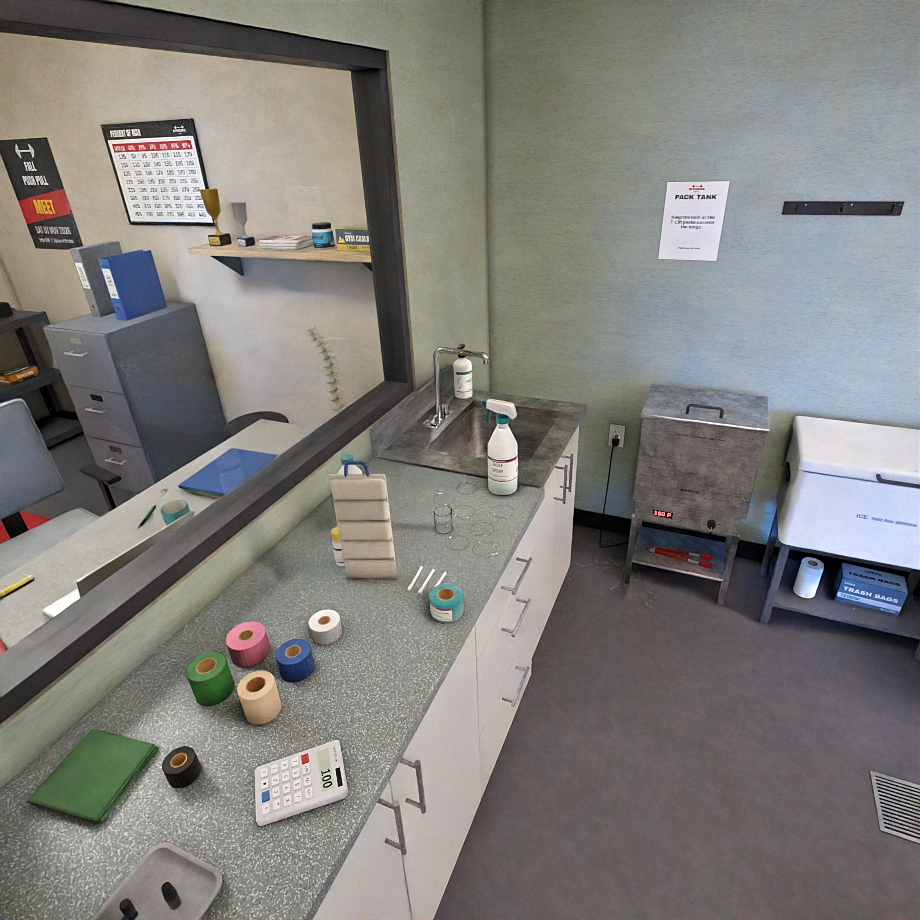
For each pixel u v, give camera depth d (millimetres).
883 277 2101
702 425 2215
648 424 2297
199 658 1147
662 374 2575
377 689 1151
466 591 1384
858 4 1809
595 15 2080
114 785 982
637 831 1760
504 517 1641
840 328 2227
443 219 2184
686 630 2445
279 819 934
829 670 2239
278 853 894
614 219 2363
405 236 1950
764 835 1736
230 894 848
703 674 2247
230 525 1429
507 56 2246
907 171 1943
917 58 1812
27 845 920
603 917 1573
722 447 2223
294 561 1510
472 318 2596
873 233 2054
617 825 1778
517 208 2492
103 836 927
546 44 2178
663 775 1907
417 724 1099
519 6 2157
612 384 2687
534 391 2860
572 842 1741
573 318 2616
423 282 2119
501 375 2891
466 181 2312
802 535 2196
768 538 2733
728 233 2228
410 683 1160
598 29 2095
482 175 2445
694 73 2045
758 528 2730
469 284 2505
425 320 2182
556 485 2122
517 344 2781
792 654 2313
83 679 1118
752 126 2050
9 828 944
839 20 1841
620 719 2093
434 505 1708
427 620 1307
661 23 2018
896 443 2125
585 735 2044
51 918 831
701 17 1969
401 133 1826
